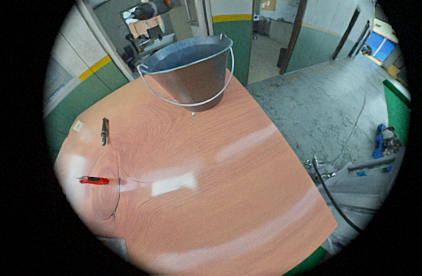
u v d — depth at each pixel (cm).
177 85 23.1
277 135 30.7
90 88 46.5
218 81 30.0
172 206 18.2
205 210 18.1
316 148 84.5
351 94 132.5
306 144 89.9
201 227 15.0
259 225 14.7
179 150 29.4
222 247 11.4
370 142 65.4
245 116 36.6
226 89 46.8
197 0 54.6
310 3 68.3
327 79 166.8
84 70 35.3
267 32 407.5
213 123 35.5
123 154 27.1
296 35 109.9
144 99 47.6
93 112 45.8
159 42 167.7
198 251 10.4
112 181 19.4
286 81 162.2
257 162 26.0
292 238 10.6
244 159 26.9
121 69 58.7
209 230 14.5
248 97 42.6
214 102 37.6
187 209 18.1
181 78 21.2
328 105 120.6
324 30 113.4
